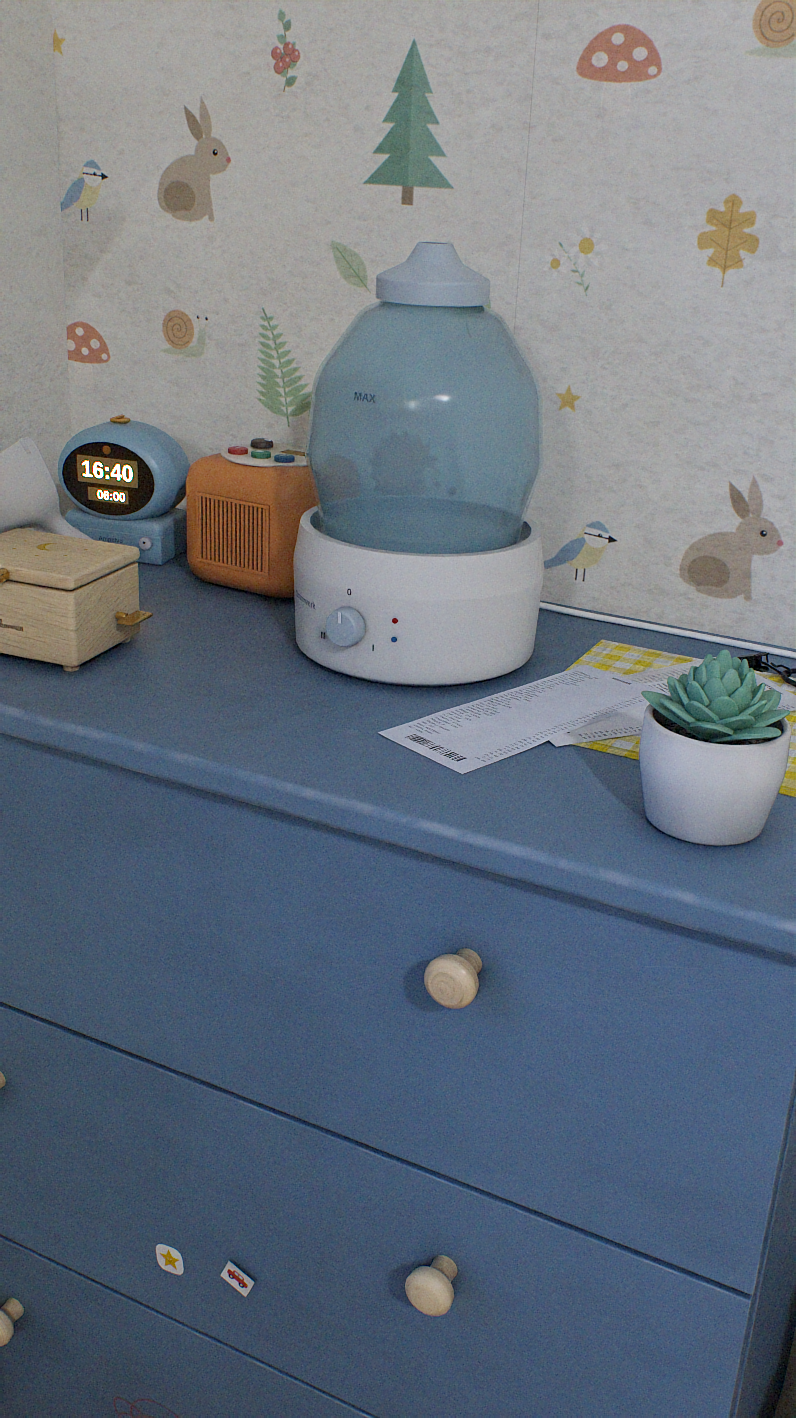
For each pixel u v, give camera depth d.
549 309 1.107
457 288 0.907
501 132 1.079
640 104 1.024
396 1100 0.876
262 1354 1.022
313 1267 0.965
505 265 1.112
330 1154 0.920
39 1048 1.029
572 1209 0.837
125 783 0.898
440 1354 0.933
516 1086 0.827
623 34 1.014
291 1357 1.008
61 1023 1.007
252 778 0.821
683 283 1.051
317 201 1.171
